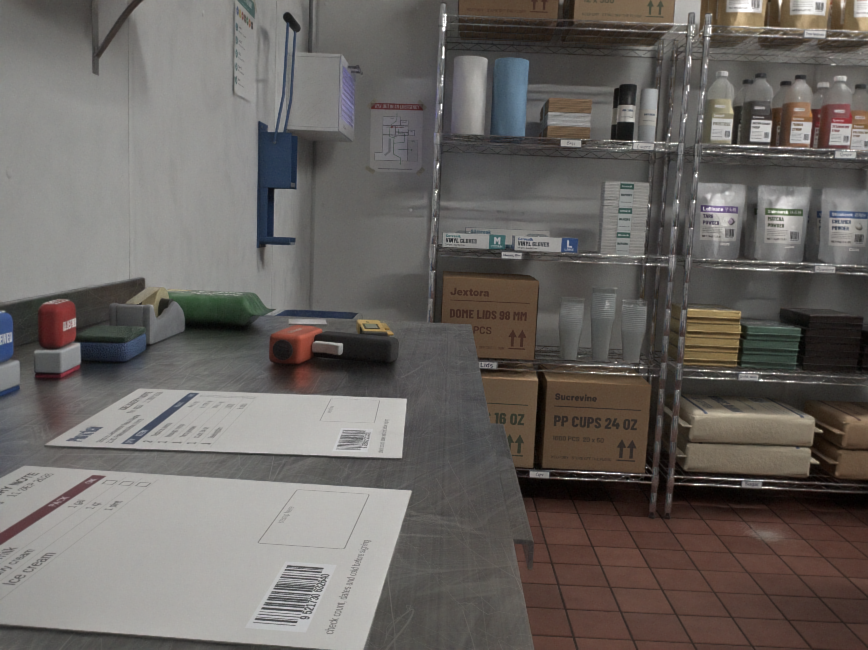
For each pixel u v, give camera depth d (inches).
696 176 115.84
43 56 45.94
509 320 120.69
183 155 70.46
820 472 139.93
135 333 40.56
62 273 49.36
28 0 44.08
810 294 136.22
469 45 132.06
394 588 16.52
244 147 90.81
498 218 135.52
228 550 17.91
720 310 122.18
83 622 14.55
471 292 120.20
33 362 38.28
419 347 47.77
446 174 134.75
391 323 58.11
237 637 14.27
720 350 122.70
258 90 96.04
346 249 136.61
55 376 35.08
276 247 109.90
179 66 68.44
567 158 134.08
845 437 122.07
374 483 22.99
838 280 135.85
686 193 124.11
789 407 128.19
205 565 17.10
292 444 26.36
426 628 14.96
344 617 15.14
